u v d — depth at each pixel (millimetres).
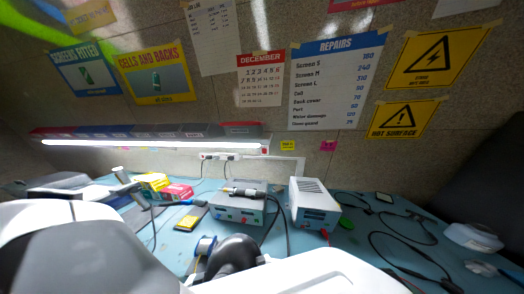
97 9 418
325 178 562
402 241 303
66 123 756
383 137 428
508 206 327
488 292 213
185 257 281
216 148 608
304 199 337
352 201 464
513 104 326
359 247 294
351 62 351
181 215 413
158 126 388
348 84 377
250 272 75
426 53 313
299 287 58
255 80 424
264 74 409
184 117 558
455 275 237
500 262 256
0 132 881
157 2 376
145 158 764
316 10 317
